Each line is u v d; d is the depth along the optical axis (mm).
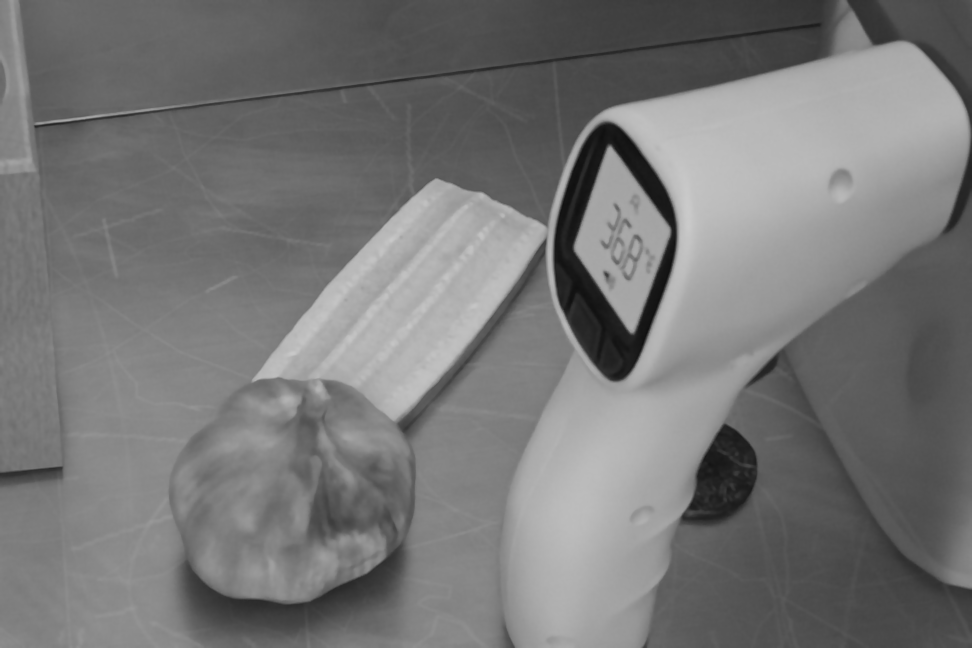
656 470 502
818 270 468
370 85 693
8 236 537
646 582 532
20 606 571
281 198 663
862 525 587
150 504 592
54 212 659
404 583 575
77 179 668
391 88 693
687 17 696
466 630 566
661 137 454
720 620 568
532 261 639
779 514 589
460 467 599
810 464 599
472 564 579
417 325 620
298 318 633
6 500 593
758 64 698
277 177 668
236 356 624
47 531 586
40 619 569
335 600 572
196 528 554
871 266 477
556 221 489
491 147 676
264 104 688
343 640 564
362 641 564
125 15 658
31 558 581
